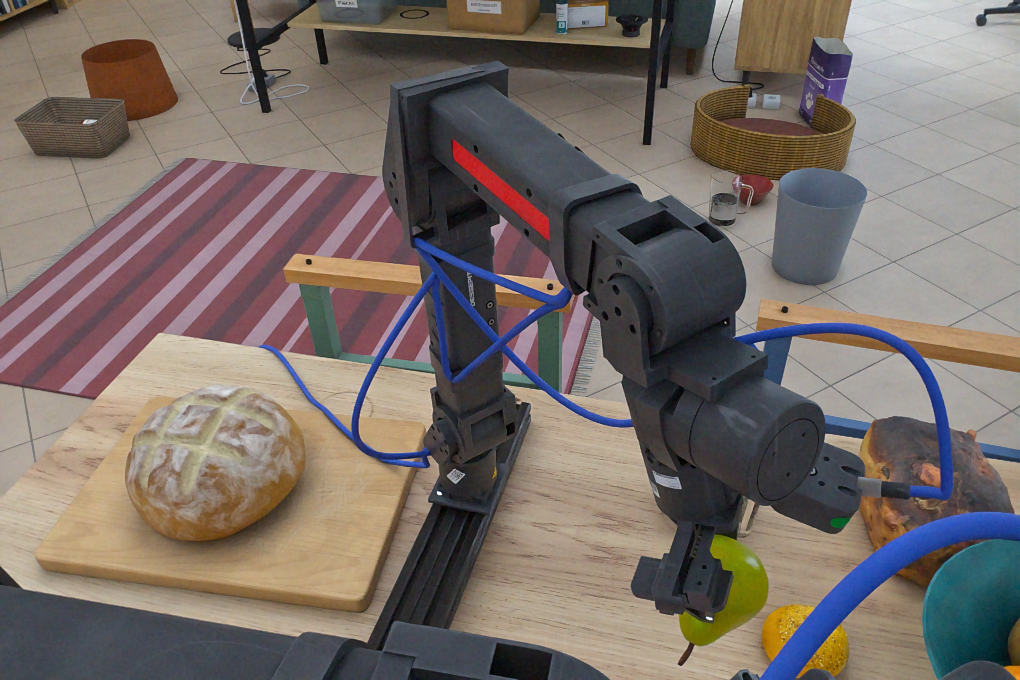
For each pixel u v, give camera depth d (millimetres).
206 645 241
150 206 2992
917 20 4385
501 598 809
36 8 5000
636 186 487
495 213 651
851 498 473
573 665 227
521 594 812
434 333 725
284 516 869
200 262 2685
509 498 908
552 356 1117
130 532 858
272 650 238
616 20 3391
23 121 3257
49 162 3313
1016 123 3353
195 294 2541
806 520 484
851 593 187
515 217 523
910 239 2686
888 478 808
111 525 866
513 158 509
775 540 854
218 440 824
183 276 2622
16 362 2302
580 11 3472
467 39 4343
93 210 2990
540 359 1125
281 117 3604
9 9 4541
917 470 799
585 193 474
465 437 759
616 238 443
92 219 2938
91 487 908
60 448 988
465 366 722
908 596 798
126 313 2472
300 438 896
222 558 829
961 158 3125
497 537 867
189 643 242
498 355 738
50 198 3072
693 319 437
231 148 3370
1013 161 3094
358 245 2741
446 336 703
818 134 3163
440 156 580
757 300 2445
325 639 237
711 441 431
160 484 808
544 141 524
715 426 430
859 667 742
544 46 4226
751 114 3494
